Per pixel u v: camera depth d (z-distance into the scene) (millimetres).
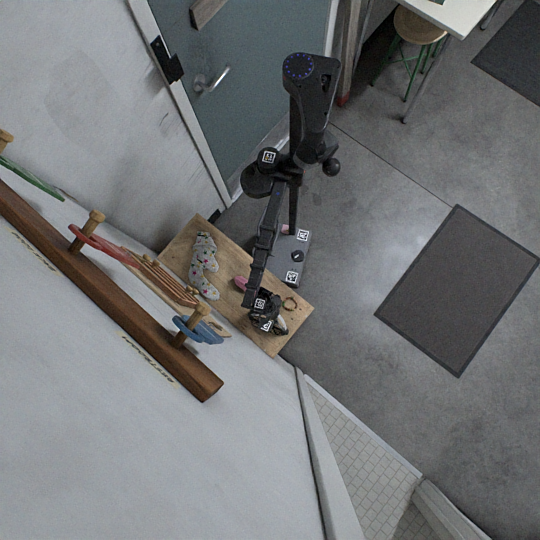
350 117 2263
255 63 1443
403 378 1955
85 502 161
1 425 164
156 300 707
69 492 159
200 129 1417
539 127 2163
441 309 2004
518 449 1853
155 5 915
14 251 368
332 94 740
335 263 2098
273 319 1353
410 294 2030
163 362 394
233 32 1217
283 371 1348
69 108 909
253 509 267
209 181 1797
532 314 1969
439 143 2189
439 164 2165
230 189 2078
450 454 1871
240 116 1624
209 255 1541
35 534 132
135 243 1452
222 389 495
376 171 2185
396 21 1857
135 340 401
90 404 230
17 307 270
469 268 2033
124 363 326
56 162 985
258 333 1481
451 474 1853
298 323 1477
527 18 2298
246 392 587
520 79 2224
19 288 301
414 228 2104
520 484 1823
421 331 1989
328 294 2068
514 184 2110
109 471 189
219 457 302
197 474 252
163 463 233
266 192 1225
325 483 417
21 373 206
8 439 160
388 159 2194
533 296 1987
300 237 1977
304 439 601
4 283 289
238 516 244
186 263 1558
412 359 1970
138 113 1110
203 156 1564
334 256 2106
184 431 296
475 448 1868
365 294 2053
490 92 2227
